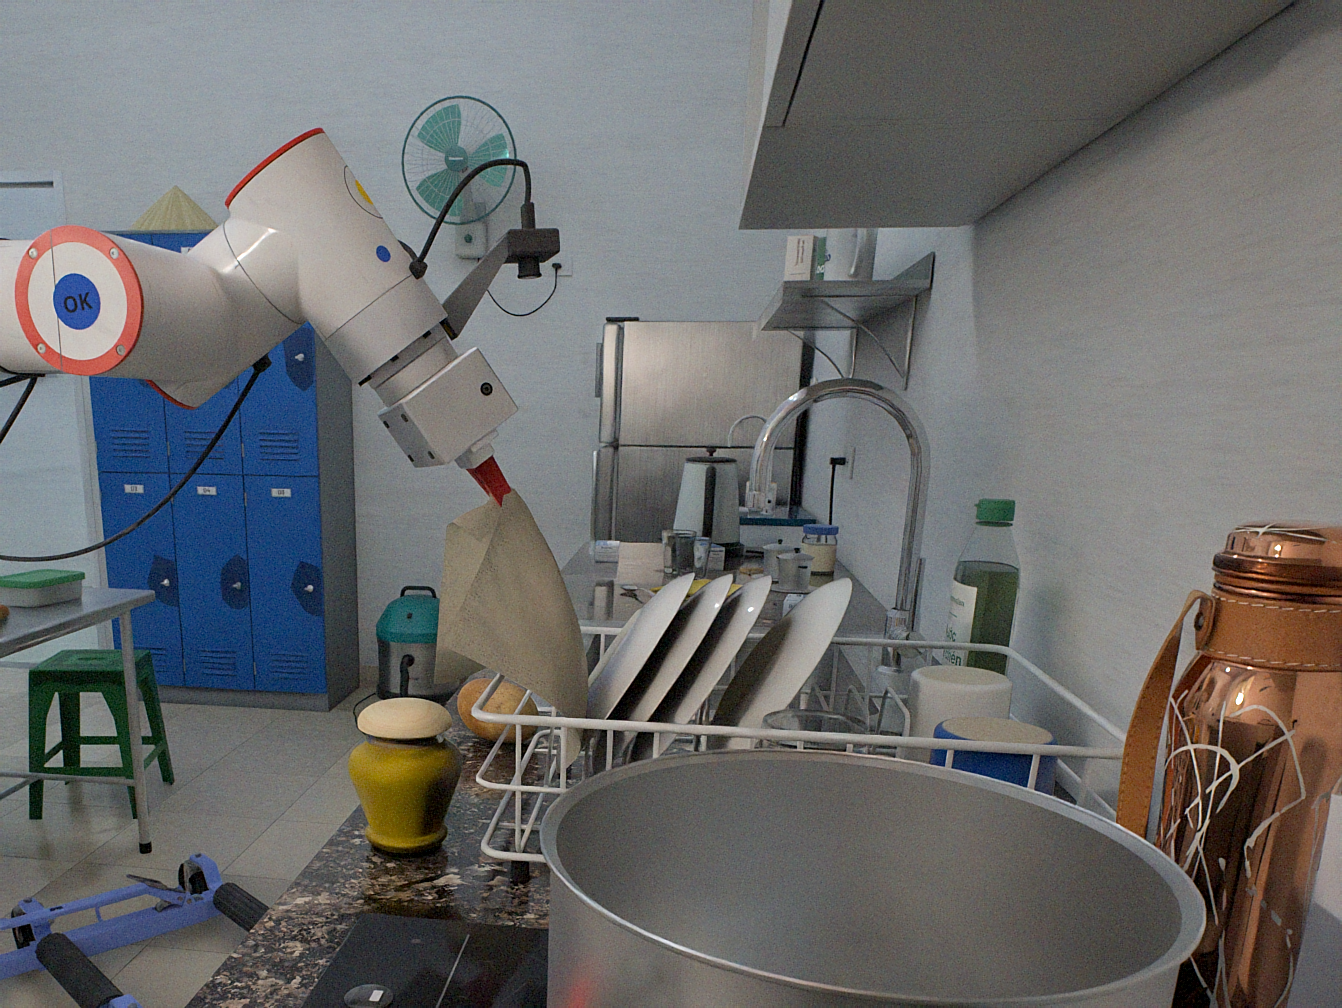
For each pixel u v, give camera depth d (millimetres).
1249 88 706
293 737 4000
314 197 665
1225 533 703
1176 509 775
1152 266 842
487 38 3958
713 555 2262
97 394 4110
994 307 1288
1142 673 816
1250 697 465
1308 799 467
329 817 3219
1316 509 602
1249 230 695
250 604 4252
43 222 6124
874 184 1167
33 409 6442
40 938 2253
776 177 1139
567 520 4397
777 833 461
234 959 641
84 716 4237
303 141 660
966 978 440
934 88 824
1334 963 390
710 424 3317
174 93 4191
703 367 3275
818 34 711
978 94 838
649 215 4033
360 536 4559
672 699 821
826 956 473
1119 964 367
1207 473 732
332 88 4092
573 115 3982
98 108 4253
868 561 2071
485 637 754
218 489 4135
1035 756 656
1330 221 605
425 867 773
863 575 2119
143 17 4133
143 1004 2197
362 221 679
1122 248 904
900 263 1920
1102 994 267
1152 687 505
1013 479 1171
